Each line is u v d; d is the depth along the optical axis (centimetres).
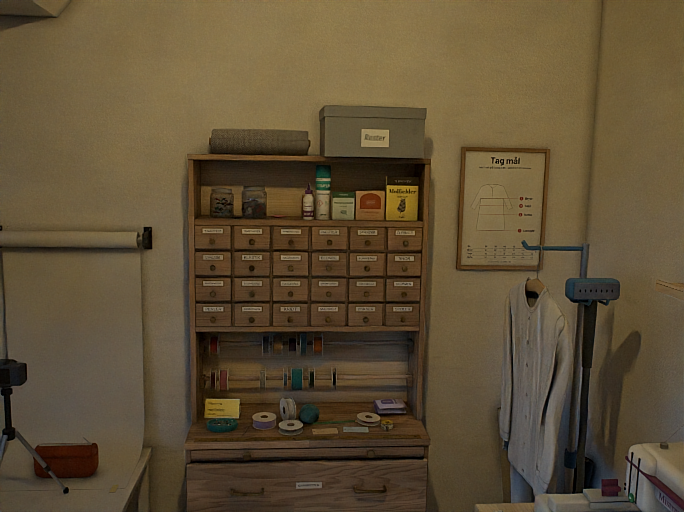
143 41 224.6
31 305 231.1
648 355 204.1
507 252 245.2
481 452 256.4
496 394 253.5
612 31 228.2
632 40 214.9
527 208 243.4
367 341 236.7
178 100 228.3
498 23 233.7
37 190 228.6
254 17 226.5
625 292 218.2
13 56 221.8
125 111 227.4
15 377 193.7
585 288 184.0
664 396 195.3
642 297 207.8
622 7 221.5
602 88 235.2
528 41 235.4
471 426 254.6
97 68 224.6
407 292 224.4
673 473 126.6
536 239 245.4
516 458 204.4
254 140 217.0
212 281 218.2
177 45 225.7
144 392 241.9
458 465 256.4
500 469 258.1
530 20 234.5
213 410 229.9
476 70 235.4
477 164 239.5
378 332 244.2
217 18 225.5
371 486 216.5
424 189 219.9
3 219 229.1
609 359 228.7
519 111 238.7
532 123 239.8
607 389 229.9
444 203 241.3
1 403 238.1
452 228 242.8
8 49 221.4
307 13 227.8
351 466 214.9
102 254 230.6
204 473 211.0
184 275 237.1
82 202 230.5
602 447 233.3
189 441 210.0
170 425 244.5
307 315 222.8
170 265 236.1
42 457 215.4
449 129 237.6
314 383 233.6
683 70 187.1
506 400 210.3
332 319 223.6
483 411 254.1
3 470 222.7
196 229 215.5
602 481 154.8
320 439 212.8
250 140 216.8
